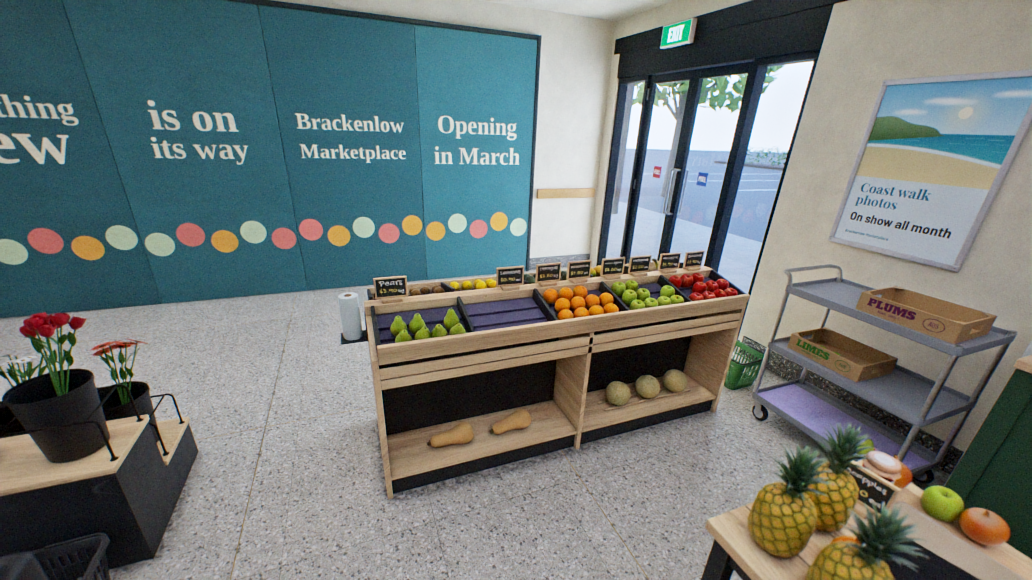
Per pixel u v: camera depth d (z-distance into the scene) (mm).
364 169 3957
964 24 1970
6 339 3090
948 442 2025
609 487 2031
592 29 4274
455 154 4212
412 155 4066
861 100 2390
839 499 936
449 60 3867
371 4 3525
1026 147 1836
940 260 2139
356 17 3490
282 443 2217
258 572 1585
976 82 1947
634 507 1928
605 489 2018
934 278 2179
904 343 2332
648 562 1684
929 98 2107
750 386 2904
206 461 2081
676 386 2511
